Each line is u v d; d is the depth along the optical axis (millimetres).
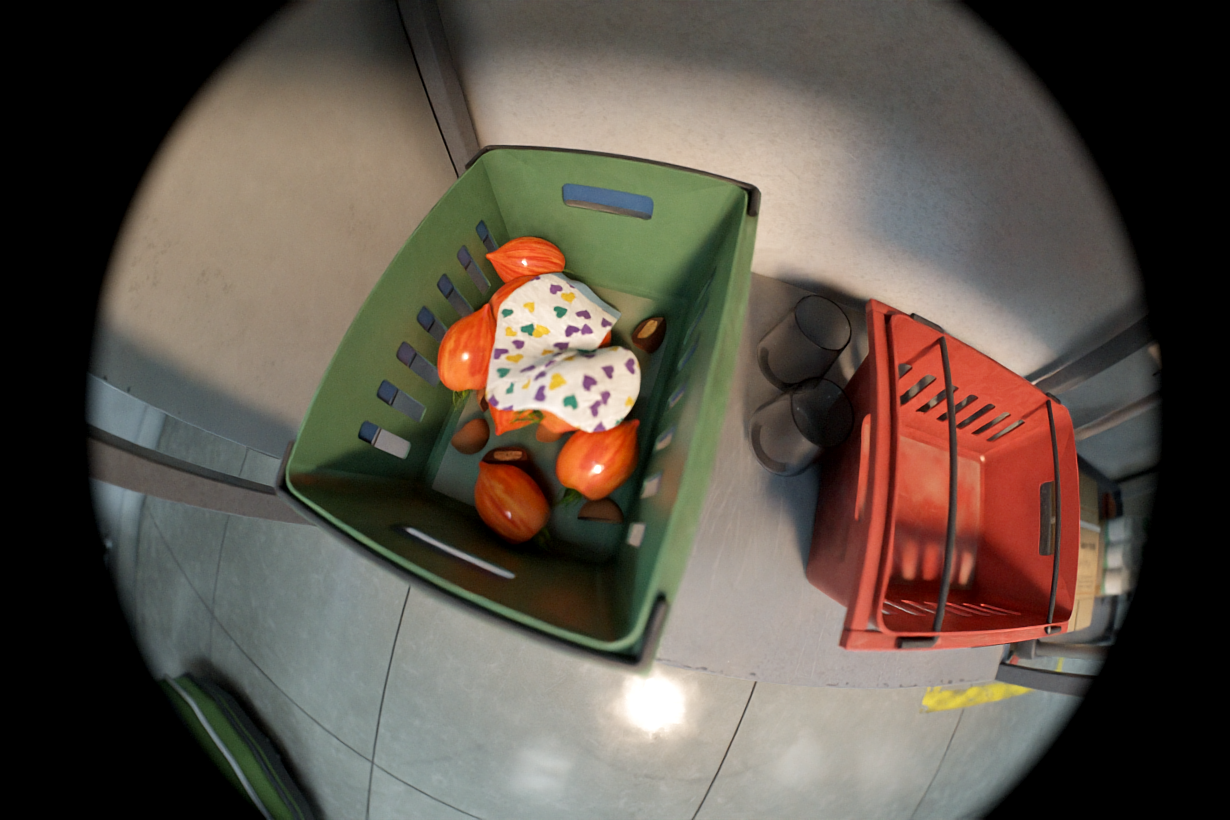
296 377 306
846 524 283
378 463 286
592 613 205
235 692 369
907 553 348
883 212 326
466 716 439
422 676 458
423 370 426
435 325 448
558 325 337
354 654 458
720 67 244
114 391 356
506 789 390
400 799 353
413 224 413
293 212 228
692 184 290
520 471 317
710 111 298
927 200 278
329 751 370
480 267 359
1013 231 234
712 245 342
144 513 479
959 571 335
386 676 451
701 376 233
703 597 346
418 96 298
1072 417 395
